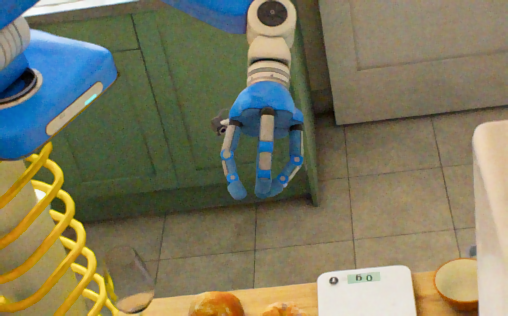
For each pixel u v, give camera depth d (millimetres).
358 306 1706
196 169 3277
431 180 3363
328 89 3741
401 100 3619
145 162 3265
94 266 2210
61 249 2166
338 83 3579
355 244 3172
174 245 3320
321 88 3745
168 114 3129
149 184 3315
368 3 3384
